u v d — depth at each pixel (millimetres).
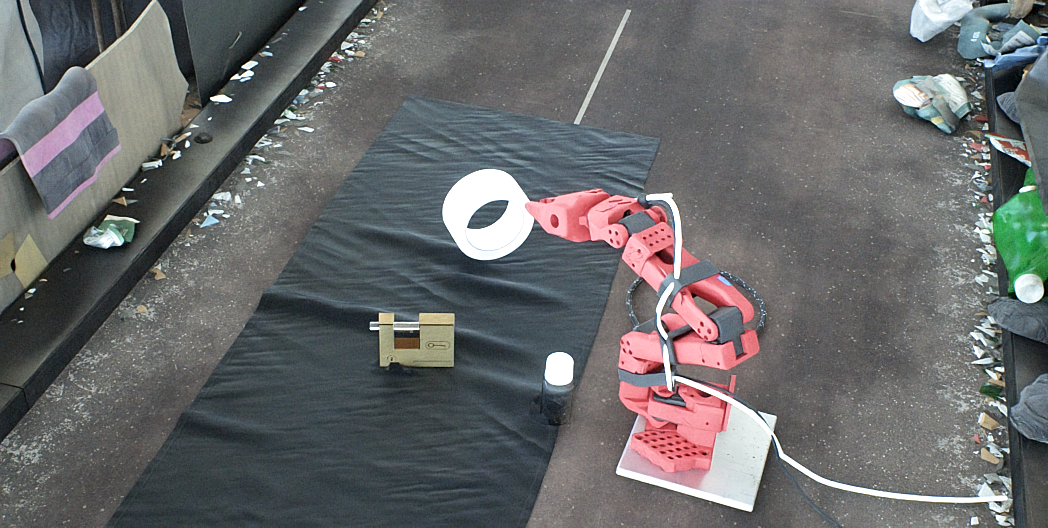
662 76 2045
